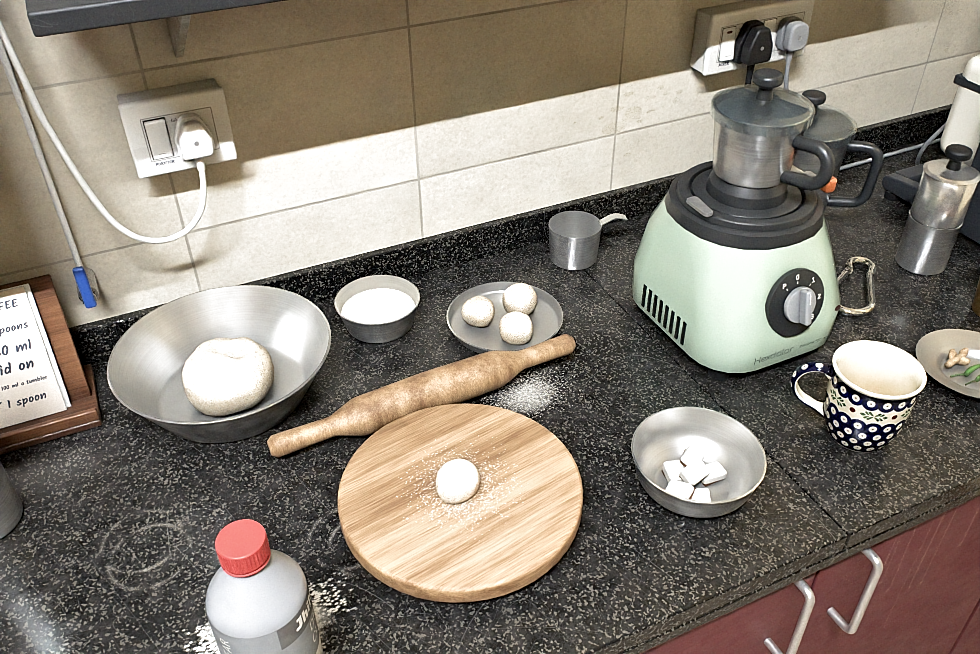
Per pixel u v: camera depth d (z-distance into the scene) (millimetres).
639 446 906
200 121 918
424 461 875
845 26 1308
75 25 683
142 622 778
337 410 941
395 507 828
